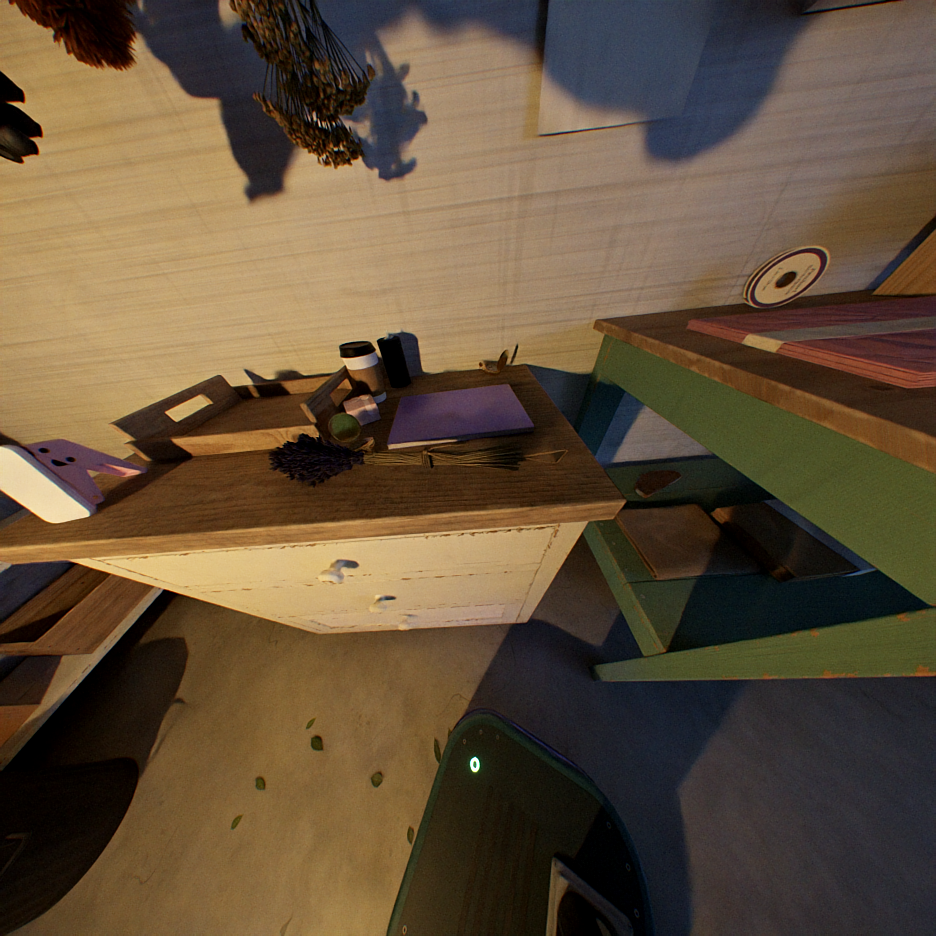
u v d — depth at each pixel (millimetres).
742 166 341
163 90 280
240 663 802
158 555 311
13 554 256
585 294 448
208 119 296
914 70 290
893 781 523
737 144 327
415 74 280
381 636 827
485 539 306
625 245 399
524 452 290
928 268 365
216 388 464
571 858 372
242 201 346
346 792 578
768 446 241
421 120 303
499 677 716
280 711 701
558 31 261
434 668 746
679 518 579
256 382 549
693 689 660
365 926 455
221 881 502
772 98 301
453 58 274
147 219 355
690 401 320
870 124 319
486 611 637
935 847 464
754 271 432
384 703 695
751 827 498
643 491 653
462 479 263
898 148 334
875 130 322
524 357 531
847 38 274
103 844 542
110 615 789
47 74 269
